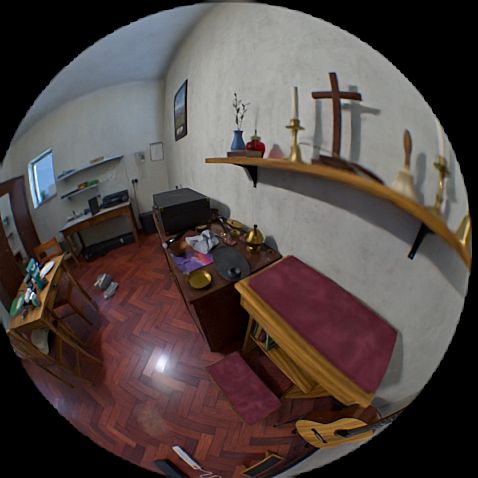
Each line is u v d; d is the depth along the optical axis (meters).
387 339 0.169
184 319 1.152
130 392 0.501
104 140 1.381
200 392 0.631
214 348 0.800
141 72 0.838
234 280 0.503
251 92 0.429
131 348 0.832
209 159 0.550
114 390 0.457
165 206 0.724
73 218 1.420
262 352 0.903
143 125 1.642
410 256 0.182
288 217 0.559
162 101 1.551
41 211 1.009
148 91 1.295
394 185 0.157
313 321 0.281
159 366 0.759
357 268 0.354
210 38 0.297
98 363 0.598
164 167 2.246
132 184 2.059
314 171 0.231
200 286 0.491
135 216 2.346
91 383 0.384
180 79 0.884
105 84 0.678
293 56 0.181
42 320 0.235
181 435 0.297
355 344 0.201
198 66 0.580
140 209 2.348
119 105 1.176
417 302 0.148
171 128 1.520
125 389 0.507
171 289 1.439
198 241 0.727
